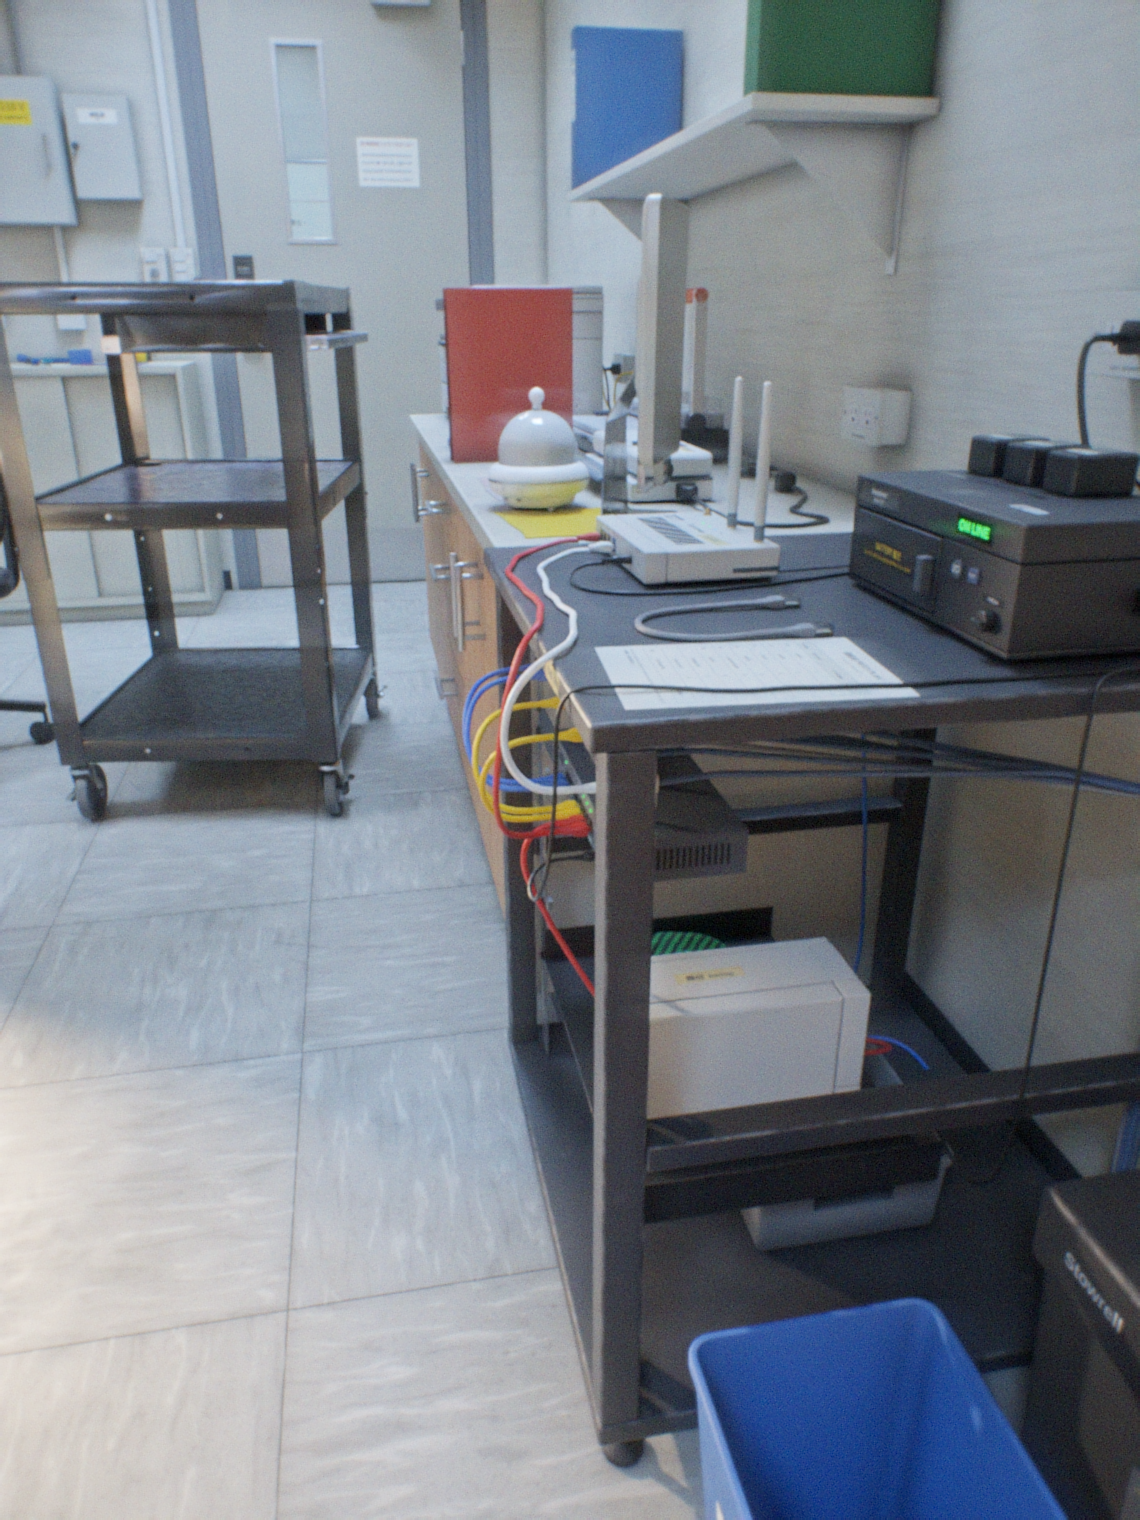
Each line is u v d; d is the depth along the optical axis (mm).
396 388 4092
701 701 752
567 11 3383
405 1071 1542
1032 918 1299
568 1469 1010
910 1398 847
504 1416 1058
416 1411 1064
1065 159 1137
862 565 1040
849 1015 1035
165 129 3638
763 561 1079
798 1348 815
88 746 2209
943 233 1377
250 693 2489
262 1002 1699
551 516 1498
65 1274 1218
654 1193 977
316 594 2103
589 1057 1207
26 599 3747
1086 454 886
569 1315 1099
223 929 1901
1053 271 1170
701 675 806
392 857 2150
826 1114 895
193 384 3813
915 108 1357
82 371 3515
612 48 2268
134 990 1731
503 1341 1136
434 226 3913
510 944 1420
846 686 773
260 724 2301
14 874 2093
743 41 1985
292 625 3764
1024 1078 901
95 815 2299
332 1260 1234
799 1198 1013
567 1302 1106
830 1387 833
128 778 2525
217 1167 1370
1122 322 977
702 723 726
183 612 3880
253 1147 1403
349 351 2561
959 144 1327
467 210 3942
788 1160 1059
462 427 2015
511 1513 973
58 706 2171
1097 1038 1195
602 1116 841
